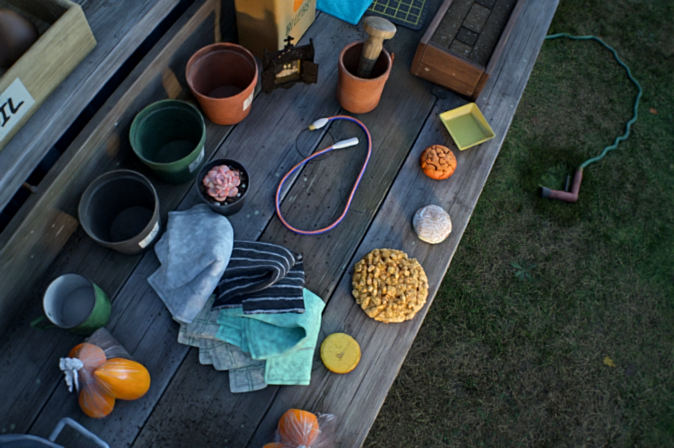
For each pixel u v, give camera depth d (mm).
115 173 805
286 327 766
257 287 773
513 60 1085
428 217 903
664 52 2346
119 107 823
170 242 844
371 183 945
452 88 1022
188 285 819
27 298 818
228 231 851
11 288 765
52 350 790
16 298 789
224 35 1040
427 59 988
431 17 1115
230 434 764
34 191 593
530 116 2128
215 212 902
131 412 764
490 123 1015
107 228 860
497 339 1748
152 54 855
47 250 817
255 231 894
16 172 392
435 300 1783
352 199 930
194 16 896
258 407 783
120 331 811
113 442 744
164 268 838
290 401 790
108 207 851
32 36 394
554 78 2221
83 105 434
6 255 718
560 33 2311
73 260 850
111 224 874
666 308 1836
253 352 759
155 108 864
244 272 788
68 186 793
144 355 799
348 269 879
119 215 883
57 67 403
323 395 797
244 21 955
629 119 2165
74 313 810
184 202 905
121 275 847
